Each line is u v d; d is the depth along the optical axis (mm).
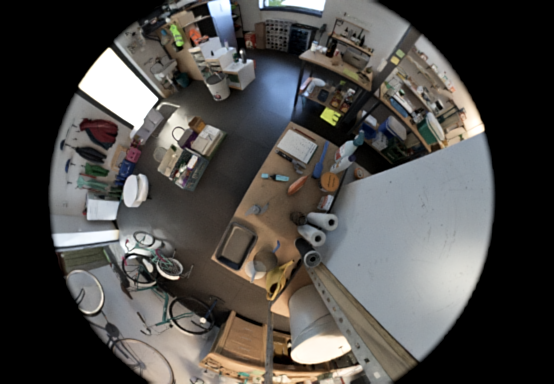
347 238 410
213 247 1546
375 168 1626
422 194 168
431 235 113
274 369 578
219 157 1654
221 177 1628
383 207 300
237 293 1482
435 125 470
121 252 1511
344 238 428
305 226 572
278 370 555
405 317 71
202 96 1781
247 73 1549
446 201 94
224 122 1707
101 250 1367
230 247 669
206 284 1492
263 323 1419
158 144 1704
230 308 1452
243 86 1726
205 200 1602
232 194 1606
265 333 1212
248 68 1469
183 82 1675
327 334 271
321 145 721
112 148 1170
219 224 1573
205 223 1575
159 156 1679
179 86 1853
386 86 804
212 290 1483
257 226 682
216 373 442
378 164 1632
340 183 729
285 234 677
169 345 530
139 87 1078
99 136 686
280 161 713
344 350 250
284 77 1800
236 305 1459
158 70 1101
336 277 340
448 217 82
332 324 299
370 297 180
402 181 251
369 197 394
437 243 92
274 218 685
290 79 1794
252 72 1621
